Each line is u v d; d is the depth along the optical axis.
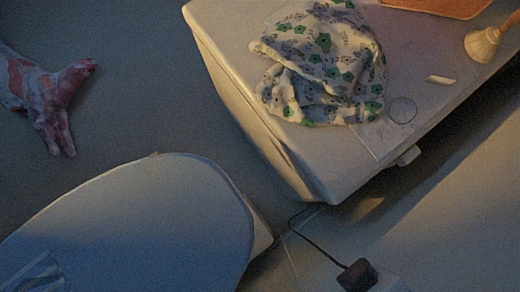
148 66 1.511
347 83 0.554
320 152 0.570
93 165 1.428
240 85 0.603
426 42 0.604
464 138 0.736
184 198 0.528
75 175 1.420
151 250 0.513
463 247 0.333
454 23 0.615
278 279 0.784
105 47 1.532
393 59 0.597
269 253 1.244
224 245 0.514
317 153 0.569
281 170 0.903
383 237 0.547
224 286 0.503
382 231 0.578
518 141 0.467
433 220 0.458
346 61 0.572
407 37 0.605
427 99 0.583
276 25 0.601
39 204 1.397
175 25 1.548
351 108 0.561
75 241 0.516
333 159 0.567
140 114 1.468
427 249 0.392
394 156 0.569
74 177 1.418
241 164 1.424
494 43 0.551
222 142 1.442
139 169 0.537
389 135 0.571
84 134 1.454
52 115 1.333
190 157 0.541
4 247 0.514
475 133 0.701
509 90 0.804
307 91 0.555
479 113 0.844
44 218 0.523
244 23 0.616
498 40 0.547
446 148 0.781
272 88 0.584
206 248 0.514
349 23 0.586
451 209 0.445
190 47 1.526
